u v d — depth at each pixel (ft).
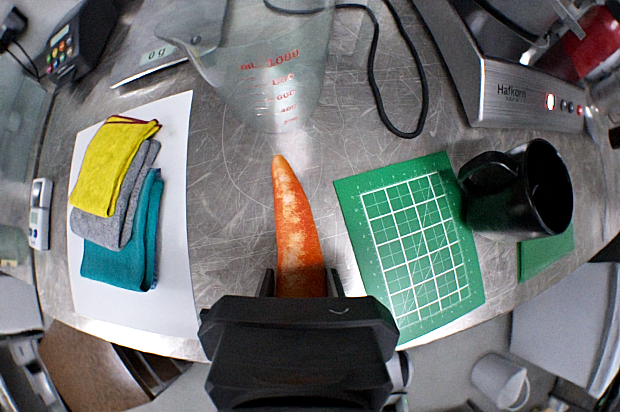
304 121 0.797
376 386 0.244
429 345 3.267
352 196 0.739
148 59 0.803
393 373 1.426
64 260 0.709
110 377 1.839
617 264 0.956
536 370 2.898
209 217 0.743
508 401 2.090
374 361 0.289
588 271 1.505
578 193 0.736
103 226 0.613
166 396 3.050
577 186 0.743
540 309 2.382
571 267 0.670
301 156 0.775
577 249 0.684
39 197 0.680
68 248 0.716
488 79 0.623
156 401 3.001
